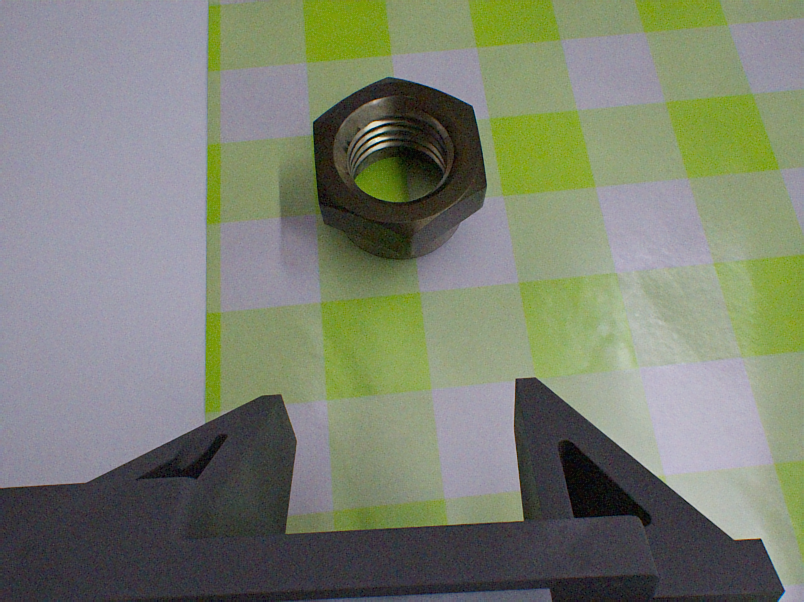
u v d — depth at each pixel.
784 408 0.196
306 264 0.215
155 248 0.219
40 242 0.220
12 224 0.222
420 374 0.201
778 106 0.235
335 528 0.185
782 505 0.186
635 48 0.245
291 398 0.199
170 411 0.199
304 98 0.239
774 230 0.217
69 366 0.204
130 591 0.073
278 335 0.206
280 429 0.127
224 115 0.237
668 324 0.206
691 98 0.237
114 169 0.230
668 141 0.230
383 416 0.197
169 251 0.218
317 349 0.204
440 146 0.203
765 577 0.092
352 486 0.189
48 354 0.206
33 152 0.233
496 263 0.214
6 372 0.204
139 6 0.257
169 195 0.226
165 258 0.217
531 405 0.121
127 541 0.078
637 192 0.223
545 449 0.113
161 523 0.079
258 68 0.244
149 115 0.238
